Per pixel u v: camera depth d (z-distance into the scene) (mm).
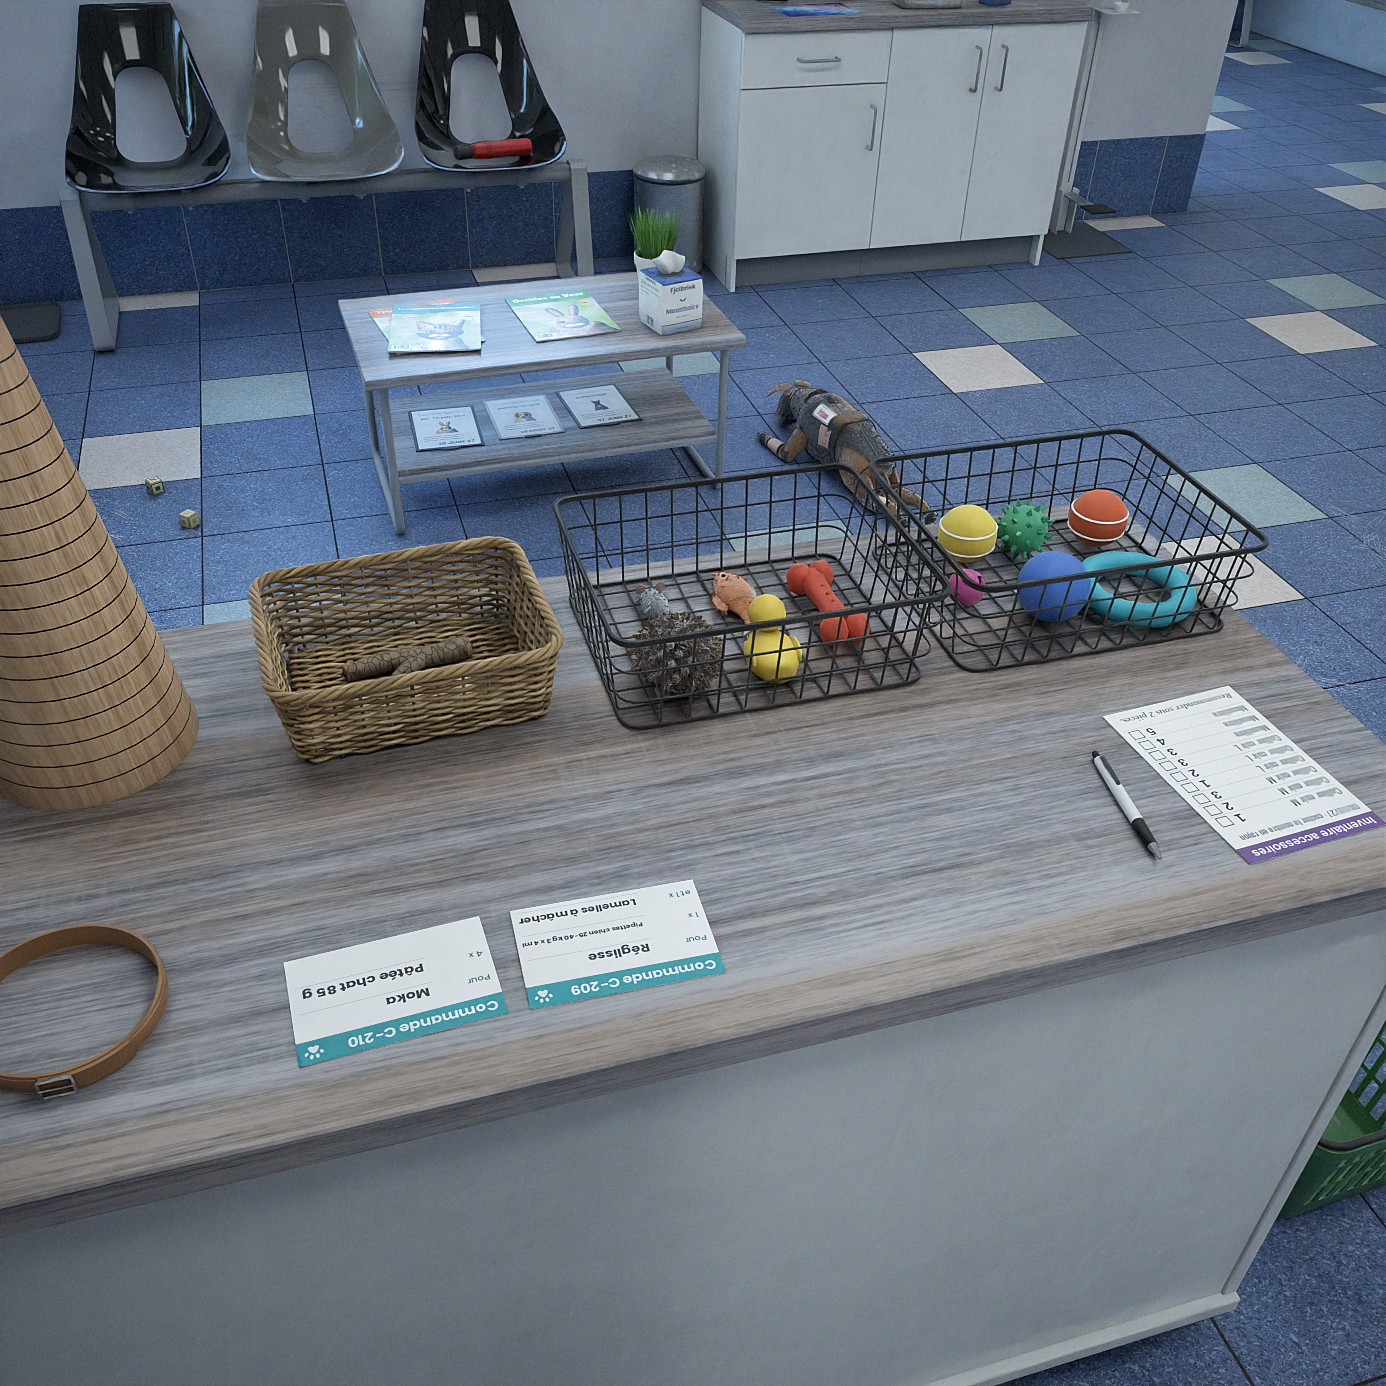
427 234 4513
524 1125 973
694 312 3106
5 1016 941
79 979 969
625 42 4334
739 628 1161
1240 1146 1353
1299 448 3655
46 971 974
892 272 4690
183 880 1051
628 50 4352
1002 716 1245
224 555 3082
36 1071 904
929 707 1253
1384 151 6143
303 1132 871
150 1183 852
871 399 3847
